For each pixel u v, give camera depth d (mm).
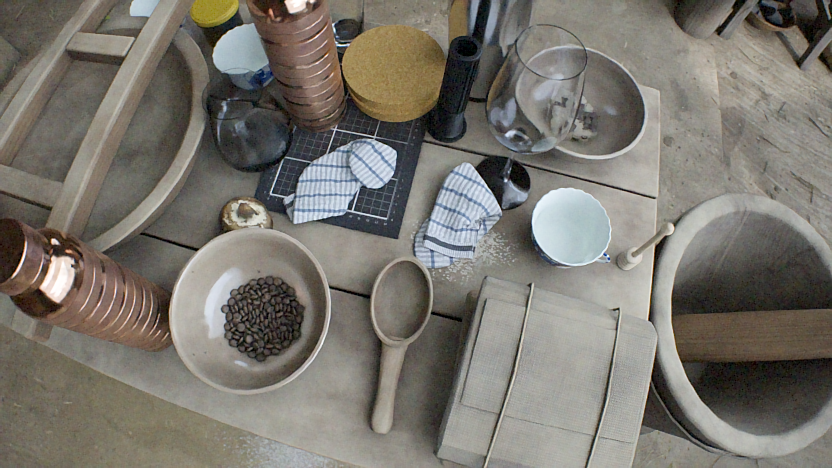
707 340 663
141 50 457
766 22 1384
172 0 484
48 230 311
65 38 469
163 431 989
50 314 300
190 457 972
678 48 1415
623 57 1388
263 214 510
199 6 577
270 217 514
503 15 441
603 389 408
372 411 454
